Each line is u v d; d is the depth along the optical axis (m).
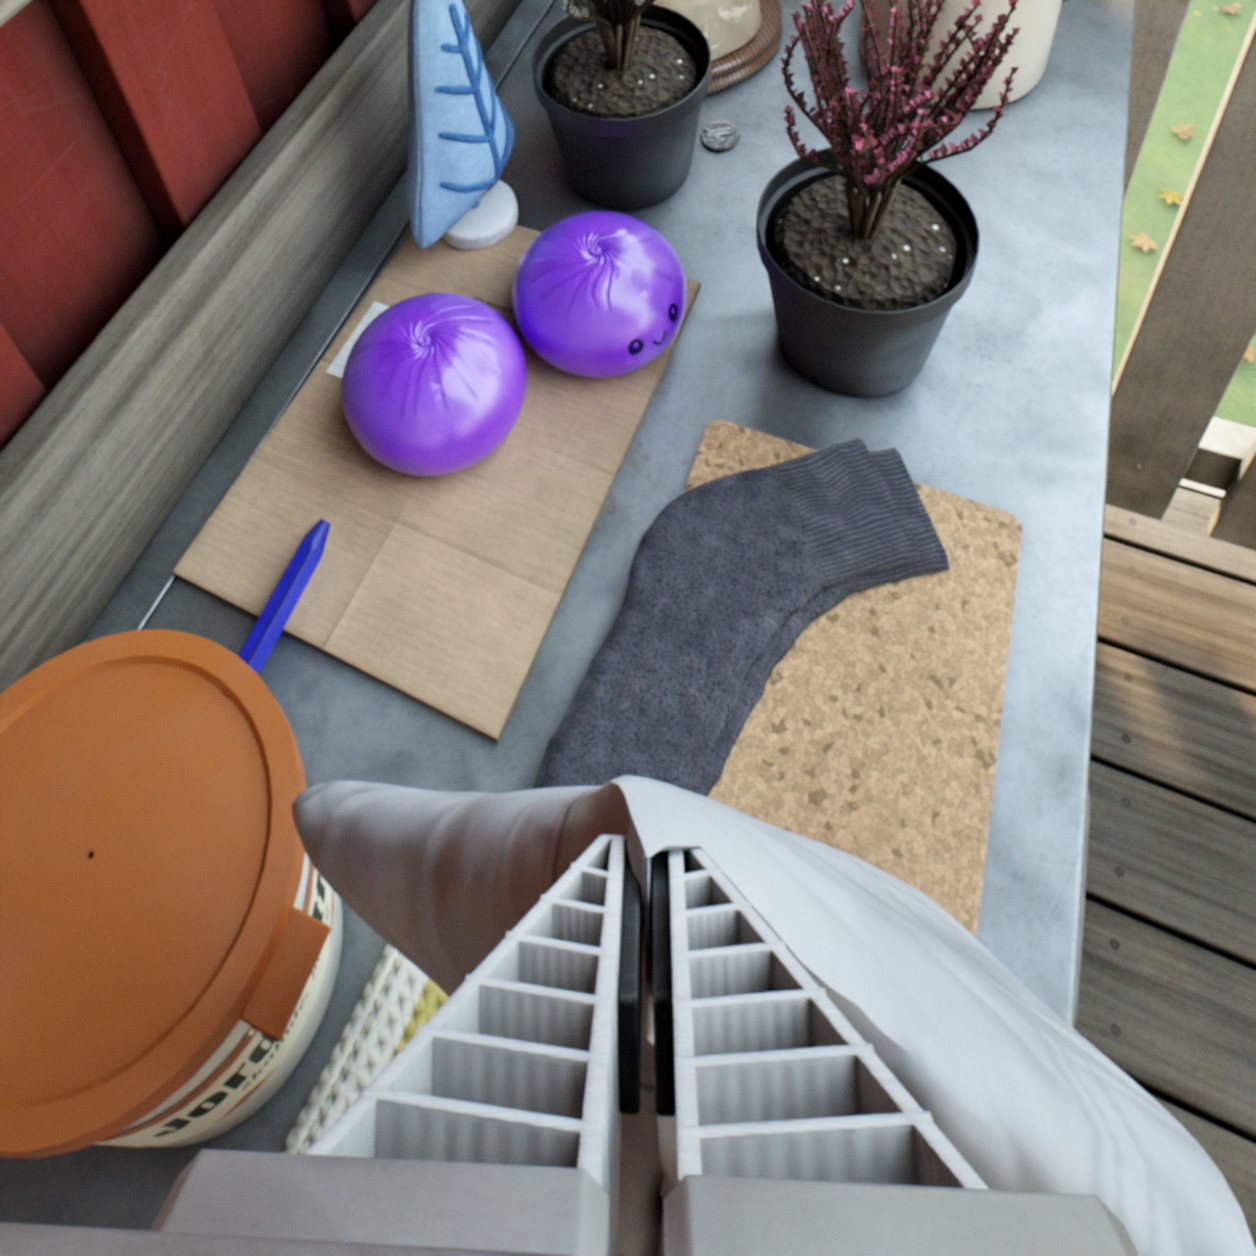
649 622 0.488
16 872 0.347
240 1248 0.059
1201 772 1.162
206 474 0.584
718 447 0.565
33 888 0.344
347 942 0.428
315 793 0.286
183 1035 0.312
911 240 0.553
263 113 0.660
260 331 0.616
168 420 0.555
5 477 0.471
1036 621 0.493
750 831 0.159
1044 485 0.539
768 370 0.601
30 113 0.498
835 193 0.581
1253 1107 0.973
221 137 0.592
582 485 0.556
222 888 0.339
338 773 0.473
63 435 0.488
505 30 0.842
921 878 0.424
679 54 0.677
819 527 0.513
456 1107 0.086
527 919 0.118
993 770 0.448
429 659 0.500
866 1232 0.068
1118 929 1.072
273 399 0.615
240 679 0.383
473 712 0.482
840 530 0.511
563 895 0.125
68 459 0.494
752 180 0.705
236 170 0.599
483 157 0.629
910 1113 0.085
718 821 0.151
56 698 0.386
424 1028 0.097
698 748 0.449
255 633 0.504
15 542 0.473
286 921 0.337
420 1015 0.404
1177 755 1.176
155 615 0.530
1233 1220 0.141
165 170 0.555
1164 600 1.292
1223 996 1.029
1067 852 0.429
